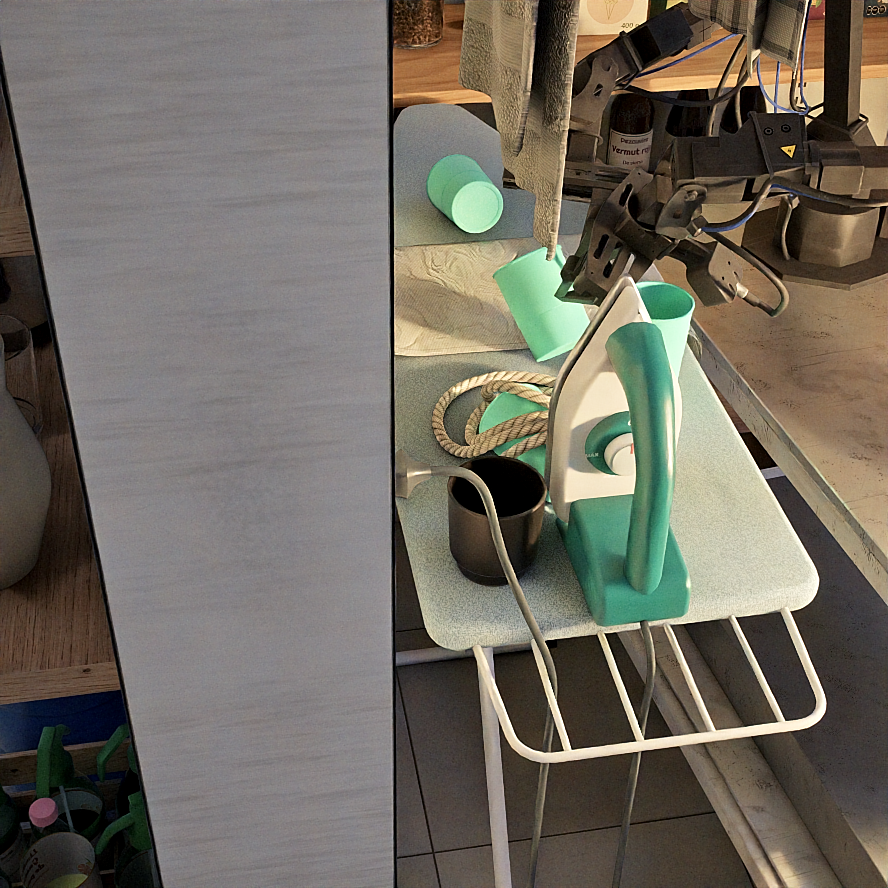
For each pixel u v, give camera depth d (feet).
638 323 3.512
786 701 5.926
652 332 3.506
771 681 6.016
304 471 2.161
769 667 6.081
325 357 2.030
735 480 4.255
